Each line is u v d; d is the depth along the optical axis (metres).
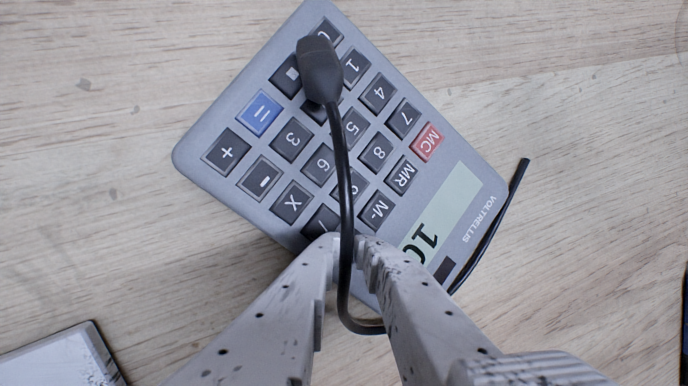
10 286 0.106
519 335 0.195
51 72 0.105
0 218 0.104
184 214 0.123
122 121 0.113
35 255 0.108
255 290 0.136
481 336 0.053
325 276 0.076
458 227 0.146
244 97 0.115
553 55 0.184
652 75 0.218
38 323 0.110
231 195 0.115
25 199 0.106
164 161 0.119
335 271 0.129
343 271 0.094
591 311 0.218
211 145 0.110
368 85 0.128
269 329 0.052
